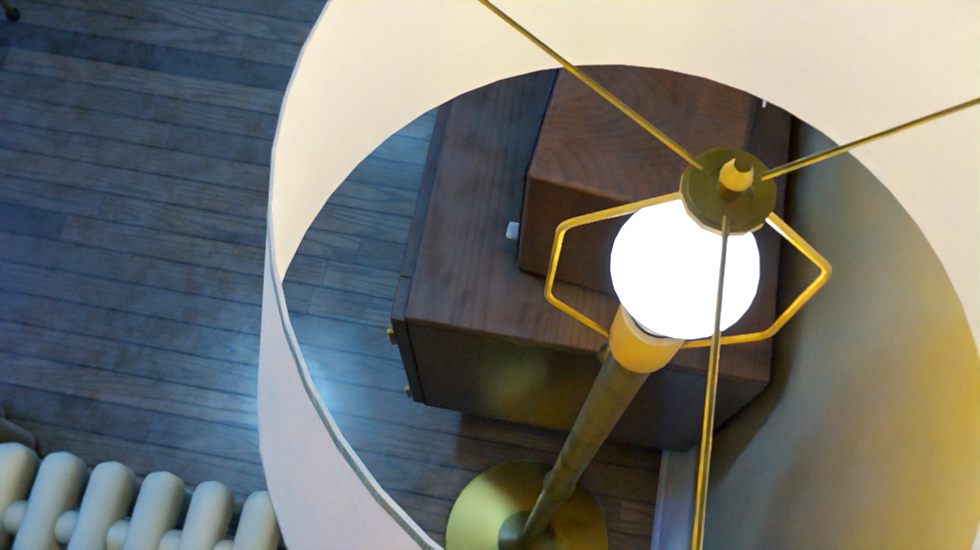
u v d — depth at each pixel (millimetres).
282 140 332
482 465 1680
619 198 863
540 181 873
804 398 999
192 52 1974
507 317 1084
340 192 1864
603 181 867
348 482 294
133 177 1874
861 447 813
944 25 420
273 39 1986
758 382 1063
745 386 1087
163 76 1954
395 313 1108
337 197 1860
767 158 1155
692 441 1400
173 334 1762
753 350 1071
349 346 1755
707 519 1358
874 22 458
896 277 801
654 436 1415
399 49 464
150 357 1747
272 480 477
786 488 1007
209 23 1999
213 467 1678
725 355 1069
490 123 1171
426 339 1149
